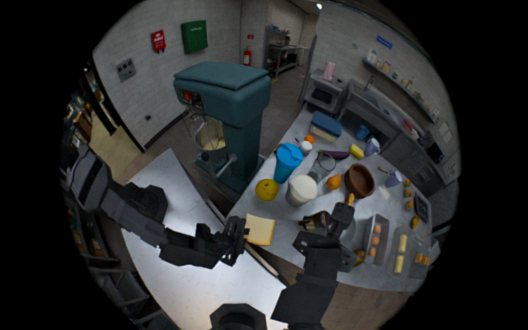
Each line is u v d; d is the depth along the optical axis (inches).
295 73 149.57
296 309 3.29
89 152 3.86
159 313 16.09
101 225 33.75
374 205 20.83
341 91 53.50
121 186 9.99
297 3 80.74
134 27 17.05
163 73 51.10
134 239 13.42
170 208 17.77
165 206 17.48
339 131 26.77
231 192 41.32
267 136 77.43
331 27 45.09
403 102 47.96
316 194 17.49
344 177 23.89
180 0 22.75
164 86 56.98
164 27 30.91
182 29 39.80
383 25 21.63
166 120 71.73
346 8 27.88
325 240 7.16
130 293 17.48
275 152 24.81
